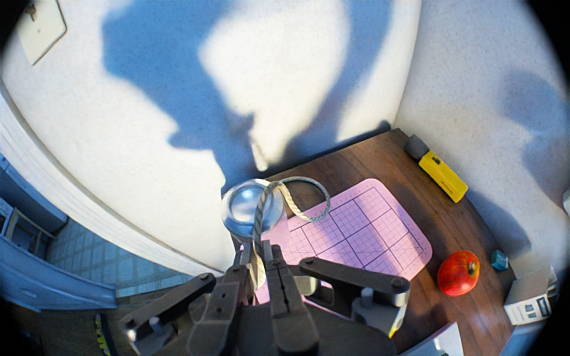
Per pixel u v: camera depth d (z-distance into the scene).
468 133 0.218
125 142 0.197
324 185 0.308
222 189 0.354
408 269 0.195
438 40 0.191
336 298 0.070
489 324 0.087
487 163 0.191
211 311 0.051
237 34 0.167
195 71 0.181
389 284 0.055
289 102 0.269
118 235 0.294
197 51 0.164
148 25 0.115
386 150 0.343
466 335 0.099
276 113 0.275
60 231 1.180
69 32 0.061
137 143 0.208
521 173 0.117
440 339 0.108
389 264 0.206
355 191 0.289
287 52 0.206
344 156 0.344
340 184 0.305
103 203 0.238
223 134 0.265
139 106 0.176
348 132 0.378
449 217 0.228
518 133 0.110
